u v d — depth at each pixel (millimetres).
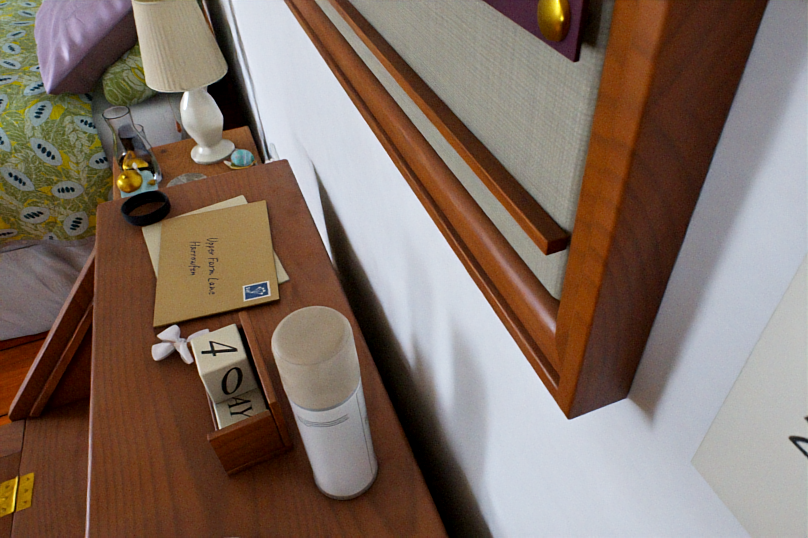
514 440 283
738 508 127
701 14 91
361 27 261
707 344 132
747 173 108
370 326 650
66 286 1866
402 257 400
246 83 1639
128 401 469
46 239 1730
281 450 424
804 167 97
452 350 345
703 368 136
